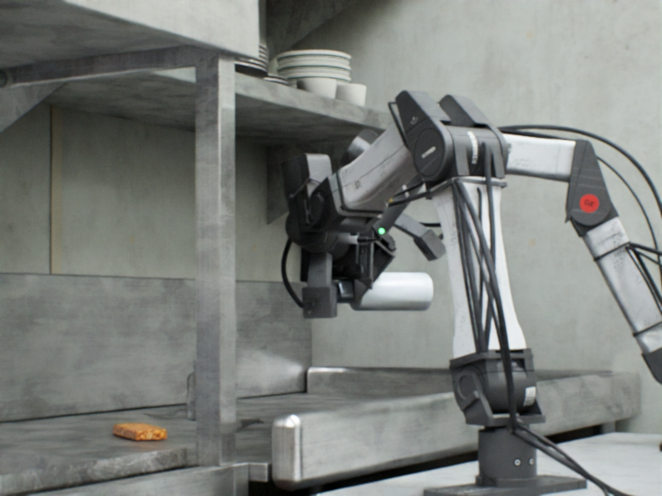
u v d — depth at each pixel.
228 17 1.478
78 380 2.260
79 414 2.263
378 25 2.890
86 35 1.493
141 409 2.389
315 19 2.847
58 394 2.217
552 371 2.613
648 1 2.602
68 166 2.350
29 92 1.969
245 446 1.703
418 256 2.822
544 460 1.809
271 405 2.473
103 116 2.435
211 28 1.450
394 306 2.038
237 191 2.797
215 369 1.482
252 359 2.711
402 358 2.831
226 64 1.506
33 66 1.675
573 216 1.988
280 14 2.891
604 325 2.620
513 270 2.717
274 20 2.898
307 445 1.508
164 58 1.576
